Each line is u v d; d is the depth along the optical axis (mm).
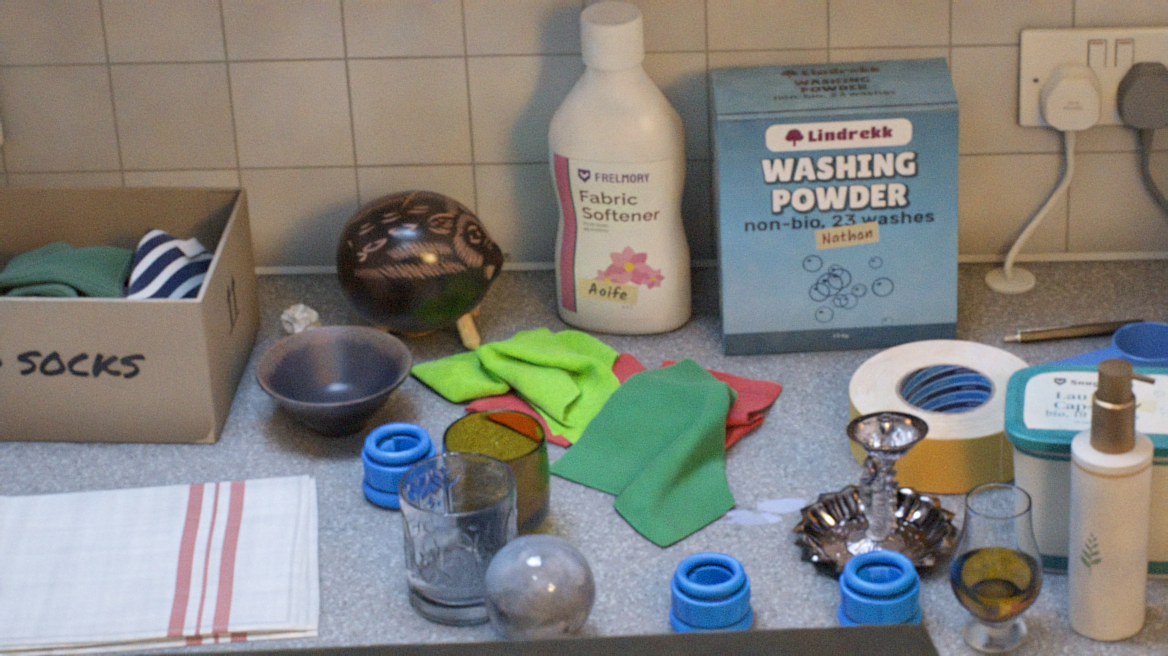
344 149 2778
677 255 2688
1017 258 2797
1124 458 2249
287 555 2444
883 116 2579
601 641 292
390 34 2723
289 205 2807
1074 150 2747
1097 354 2573
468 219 2677
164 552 2458
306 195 2802
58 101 2768
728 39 2711
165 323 2548
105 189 2709
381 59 2735
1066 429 2341
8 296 2609
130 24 2730
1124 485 2251
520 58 2729
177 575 2431
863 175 2603
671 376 2625
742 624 2334
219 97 2760
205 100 2762
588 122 2632
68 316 2554
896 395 2524
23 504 2526
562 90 2741
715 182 2682
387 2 2709
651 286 2691
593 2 2701
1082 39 2686
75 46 2742
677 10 2701
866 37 2705
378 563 2443
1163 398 2372
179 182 2801
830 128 2583
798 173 2601
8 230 2737
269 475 2556
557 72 2733
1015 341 2683
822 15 2697
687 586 2319
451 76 2740
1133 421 2246
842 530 2451
